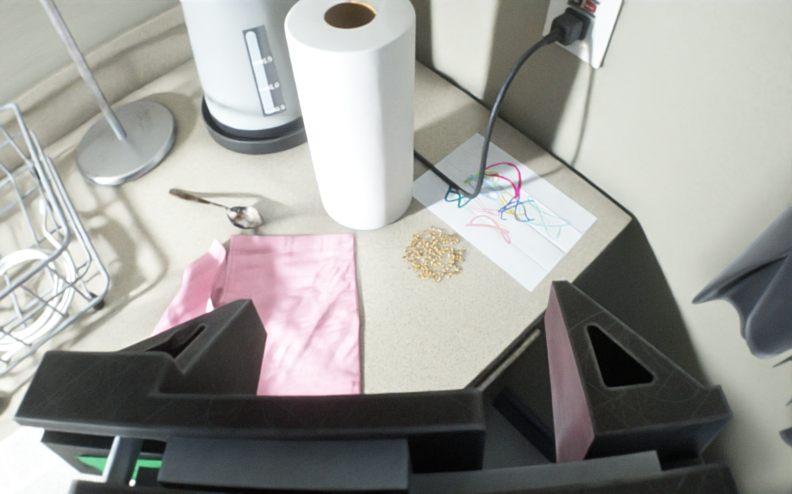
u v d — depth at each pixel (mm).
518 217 532
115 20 568
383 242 515
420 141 589
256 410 75
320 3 365
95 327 460
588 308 118
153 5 594
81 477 381
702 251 485
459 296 484
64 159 582
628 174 511
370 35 341
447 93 634
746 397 543
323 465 70
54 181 472
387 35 340
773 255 335
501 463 1225
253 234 520
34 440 395
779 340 358
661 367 102
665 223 508
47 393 79
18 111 471
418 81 647
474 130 599
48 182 416
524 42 512
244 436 73
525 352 987
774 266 412
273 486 68
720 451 646
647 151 472
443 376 442
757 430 556
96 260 474
